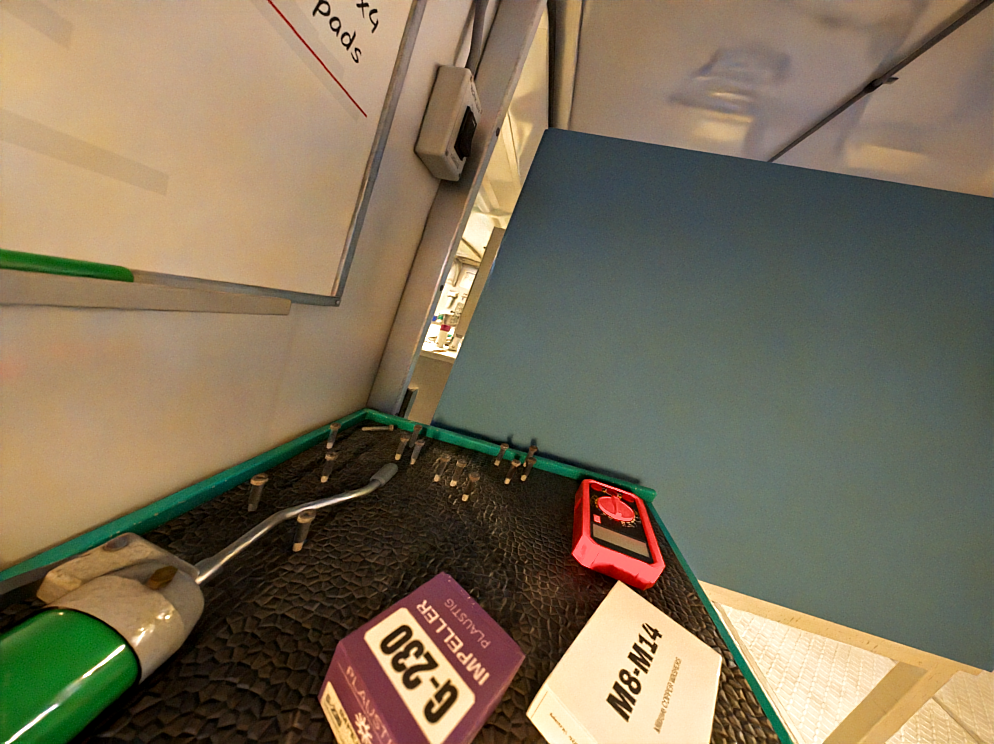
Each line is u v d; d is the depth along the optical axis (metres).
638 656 0.188
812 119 0.659
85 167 0.133
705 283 0.462
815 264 0.436
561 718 0.154
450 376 0.557
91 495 0.194
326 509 0.279
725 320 0.465
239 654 0.164
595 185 0.464
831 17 0.472
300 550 0.232
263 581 0.204
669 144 0.843
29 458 0.161
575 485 0.429
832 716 0.970
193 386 0.226
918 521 0.468
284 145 0.207
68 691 0.112
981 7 0.409
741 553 0.519
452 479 0.356
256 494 0.252
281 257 0.240
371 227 0.337
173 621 0.141
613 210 0.465
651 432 0.510
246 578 0.203
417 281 0.458
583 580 0.267
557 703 0.156
